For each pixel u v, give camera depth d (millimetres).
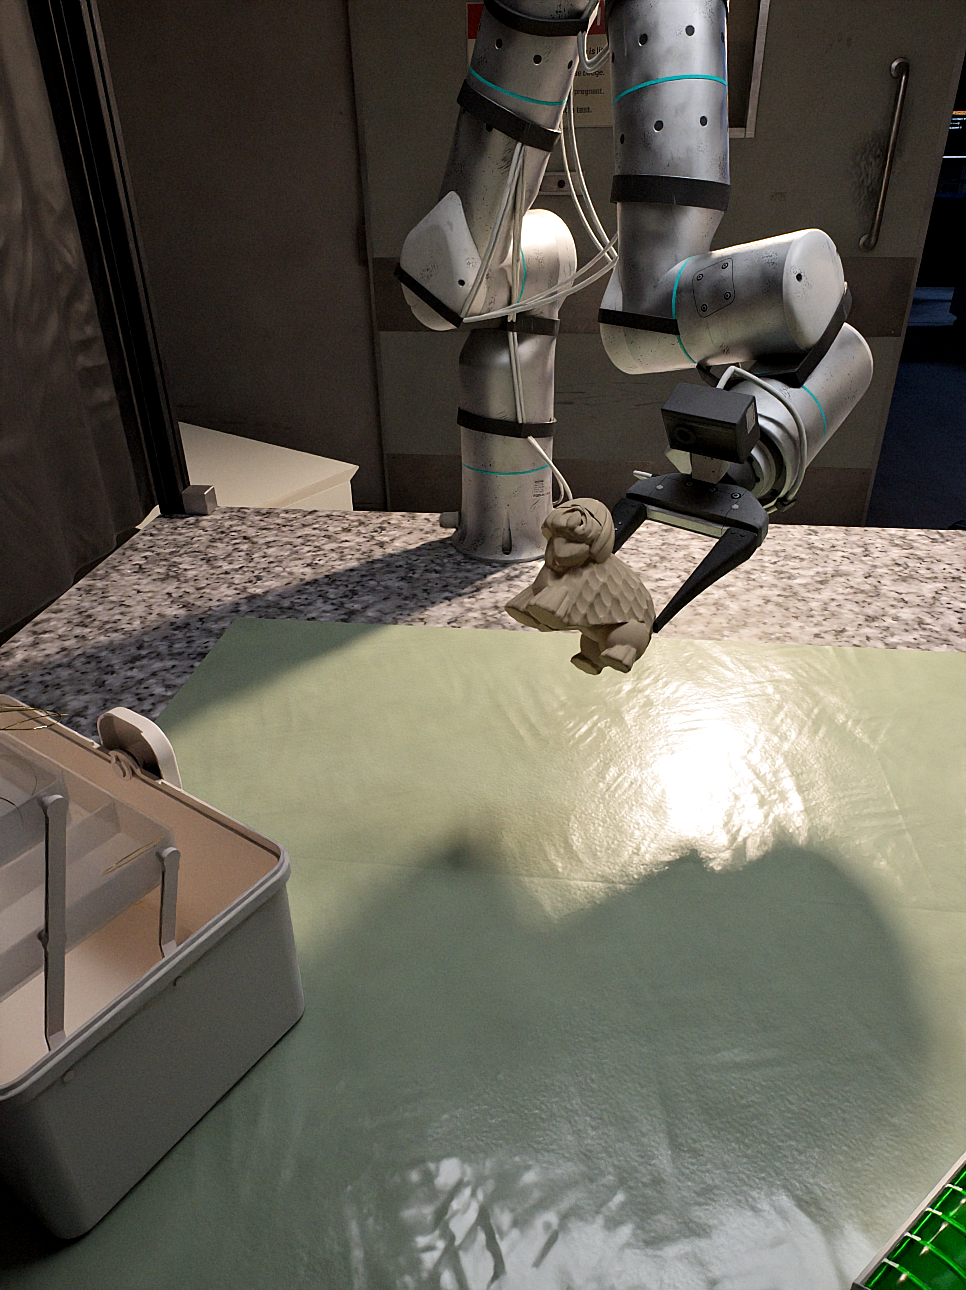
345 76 2582
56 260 1124
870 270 2553
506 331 1086
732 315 763
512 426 1113
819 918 647
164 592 1136
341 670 960
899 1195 478
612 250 955
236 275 2916
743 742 835
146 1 2565
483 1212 475
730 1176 489
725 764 806
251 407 3138
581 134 2496
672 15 748
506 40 832
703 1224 467
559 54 840
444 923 649
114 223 1175
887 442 4129
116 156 1136
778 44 2325
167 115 2707
